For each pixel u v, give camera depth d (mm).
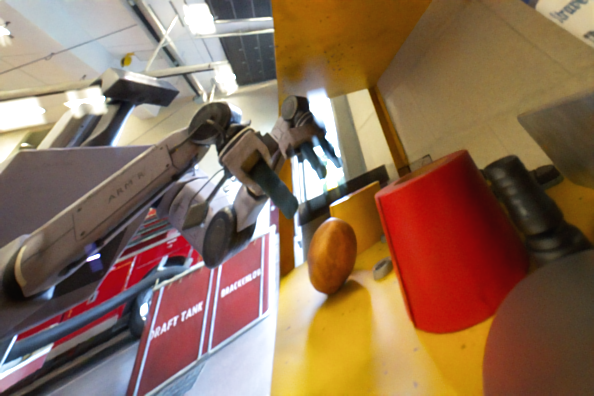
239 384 1107
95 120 598
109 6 5086
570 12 122
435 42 513
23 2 4027
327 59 534
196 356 1551
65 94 6537
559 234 120
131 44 6089
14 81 5606
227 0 5947
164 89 637
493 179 147
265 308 1786
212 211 474
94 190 255
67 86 3827
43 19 4358
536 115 224
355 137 1092
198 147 304
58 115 7073
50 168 399
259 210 466
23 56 5210
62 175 407
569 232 121
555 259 114
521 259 142
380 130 816
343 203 379
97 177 443
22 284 202
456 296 129
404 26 556
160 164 280
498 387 72
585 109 157
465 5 428
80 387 2330
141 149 526
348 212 368
